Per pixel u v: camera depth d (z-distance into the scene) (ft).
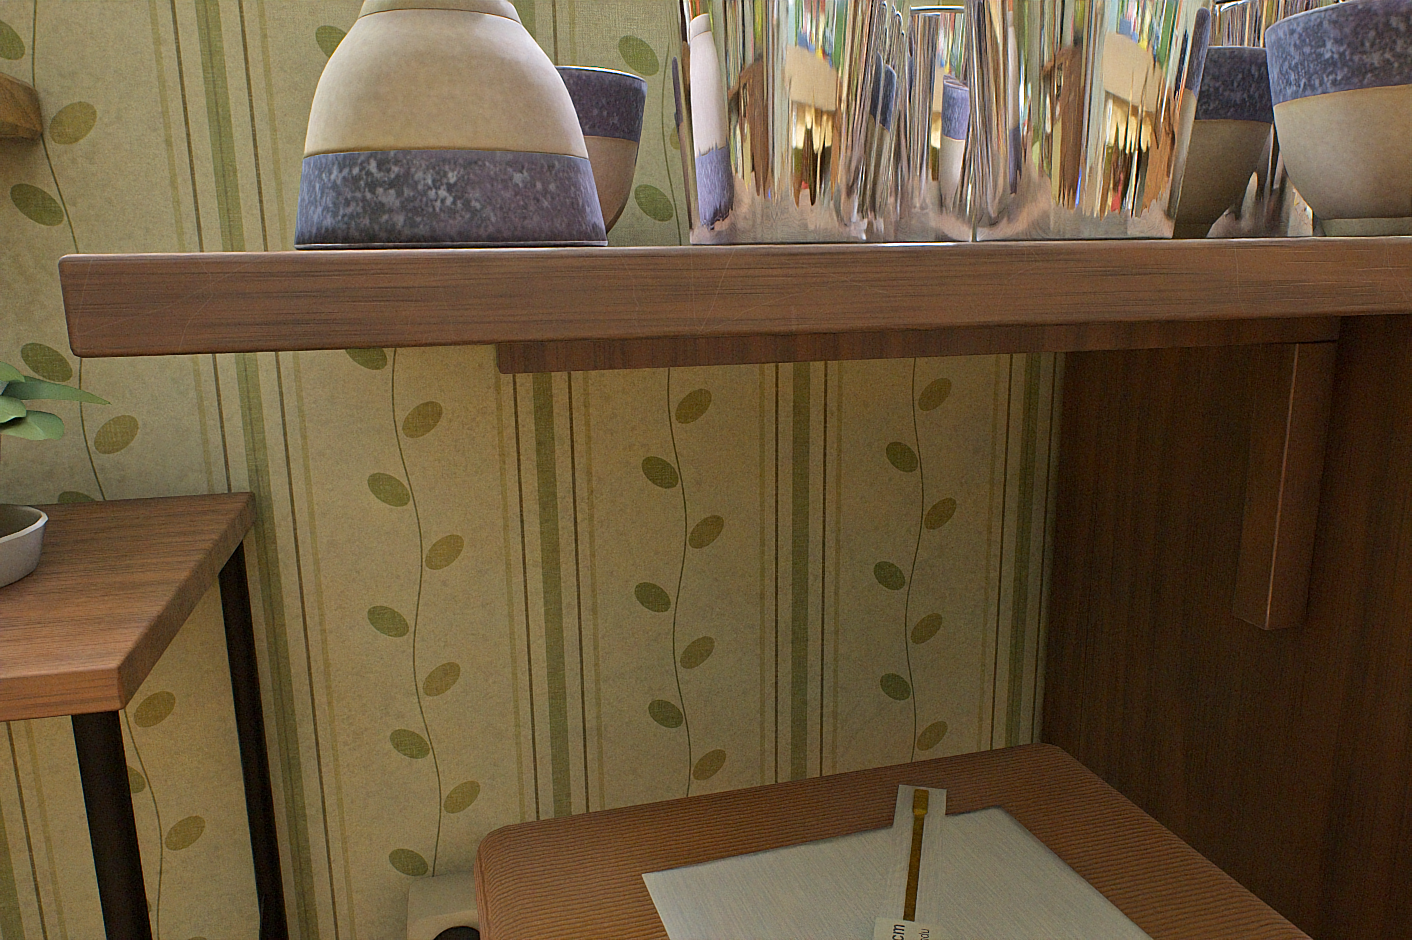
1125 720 2.336
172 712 2.191
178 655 2.170
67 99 1.914
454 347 2.170
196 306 0.681
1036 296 0.822
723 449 2.357
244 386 2.090
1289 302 0.879
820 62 0.964
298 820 2.305
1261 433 1.776
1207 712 2.073
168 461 2.086
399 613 2.261
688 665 2.449
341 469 2.168
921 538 2.524
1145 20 0.890
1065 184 0.939
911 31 1.509
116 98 1.932
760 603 2.460
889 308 0.795
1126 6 0.885
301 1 1.970
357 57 0.897
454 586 2.277
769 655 2.494
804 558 2.462
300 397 2.119
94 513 1.930
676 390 2.302
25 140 1.912
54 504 2.003
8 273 1.950
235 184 2.009
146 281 0.671
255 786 2.147
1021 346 1.572
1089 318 0.838
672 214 2.219
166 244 2.003
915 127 1.548
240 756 2.151
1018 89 0.940
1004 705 2.684
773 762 2.558
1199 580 2.071
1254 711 1.948
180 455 2.089
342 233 0.894
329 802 2.313
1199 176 1.293
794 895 1.616
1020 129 0.948
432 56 0.884
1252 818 1.971
